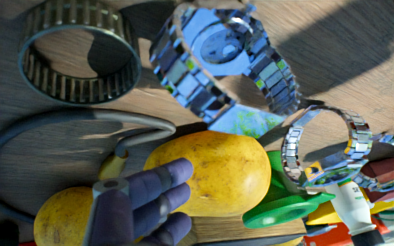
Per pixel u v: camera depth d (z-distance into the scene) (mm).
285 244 614
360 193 402
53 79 154
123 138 220
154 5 139
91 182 291
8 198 282
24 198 289
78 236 243
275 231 446
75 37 144
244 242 409
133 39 139
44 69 152
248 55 165
